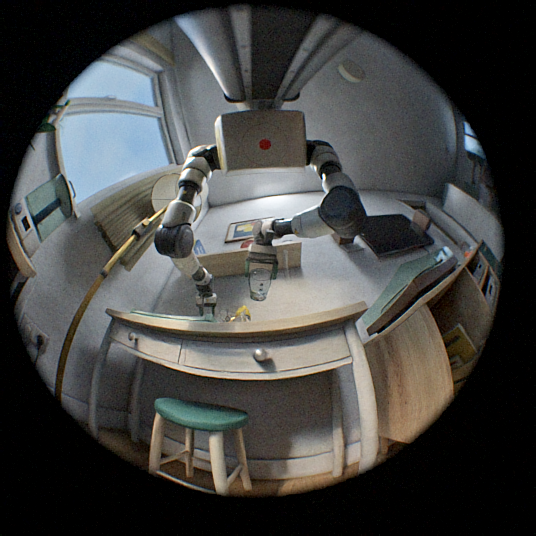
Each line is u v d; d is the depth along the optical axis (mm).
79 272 306
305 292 739
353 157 1595
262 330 284
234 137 275
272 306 714
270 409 313
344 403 252
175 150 1317
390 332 253
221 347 294
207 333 304
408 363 136
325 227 294
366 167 1659
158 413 131
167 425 203
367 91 726
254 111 231
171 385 398
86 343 224
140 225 432
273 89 137
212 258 848
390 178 1681
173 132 1157
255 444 173
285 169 349
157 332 335
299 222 345
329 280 763
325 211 276
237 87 126
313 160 382
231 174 379
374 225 974
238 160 314
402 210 1233
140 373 365
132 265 617
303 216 332
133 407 192
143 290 738
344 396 278
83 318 265
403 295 249
